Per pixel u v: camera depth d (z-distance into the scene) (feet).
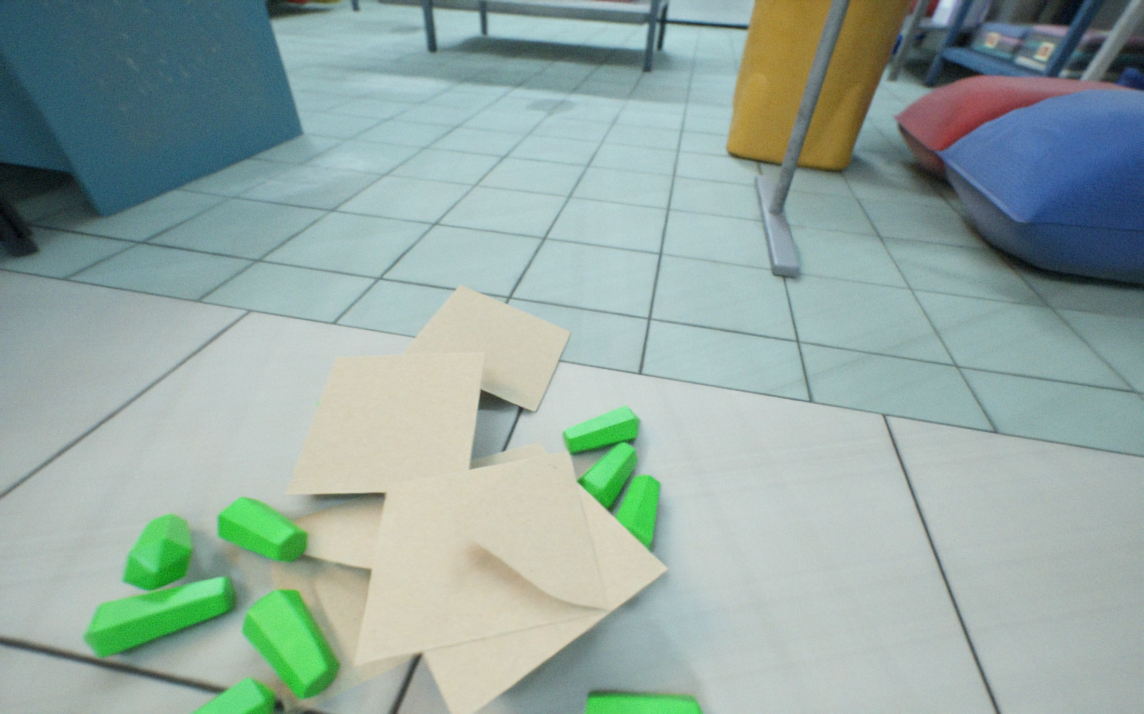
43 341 1.949
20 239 2.395
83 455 1.549
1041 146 2.566
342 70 6.060
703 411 1.832
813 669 1.182
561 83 6.104
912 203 3.565
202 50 3.148
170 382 1.811
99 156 2.693
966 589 1.356
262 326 2.092
